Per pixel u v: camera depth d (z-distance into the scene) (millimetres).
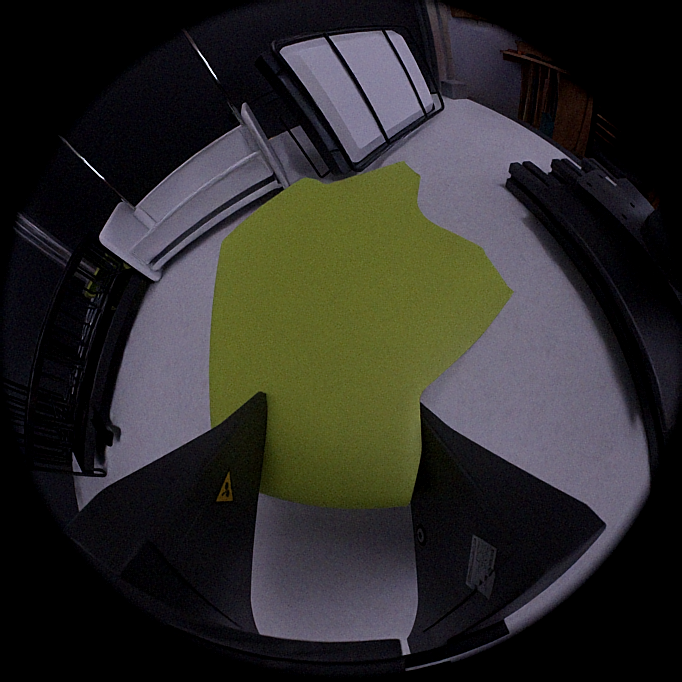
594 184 95
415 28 167
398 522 108
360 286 96
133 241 221
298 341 97
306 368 91
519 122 213
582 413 95
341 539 112
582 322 113
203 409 171
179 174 218
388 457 68
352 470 70
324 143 180
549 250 137
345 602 90
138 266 226
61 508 144
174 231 223
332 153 187
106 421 214
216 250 243
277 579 106
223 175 192
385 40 135
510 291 71
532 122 950
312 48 108
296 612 91
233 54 175
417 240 94
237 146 221
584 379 101
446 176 192
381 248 99
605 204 87
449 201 179
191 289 232
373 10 134
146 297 267
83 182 225
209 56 161
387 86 174
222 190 208
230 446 56
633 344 82
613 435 79
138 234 232
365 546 107
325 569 105
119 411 209
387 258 96
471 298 76
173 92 192
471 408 122
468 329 73
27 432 80
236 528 50
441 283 83
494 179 176
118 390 222
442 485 52
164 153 290
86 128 140
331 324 94
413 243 94
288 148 305
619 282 80
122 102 150
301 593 98
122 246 200
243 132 201
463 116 238
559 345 115
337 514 119
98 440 210
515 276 140
